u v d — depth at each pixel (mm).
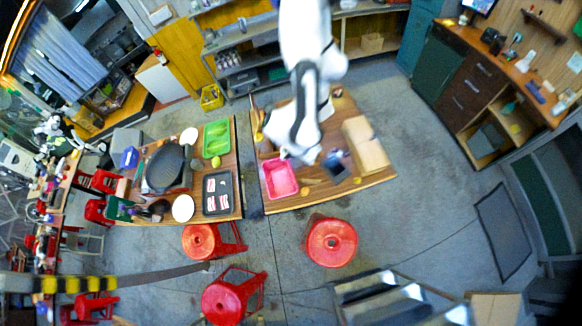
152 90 2524
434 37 995
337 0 326
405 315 356
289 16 320
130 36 3767
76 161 1483
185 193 850
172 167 804
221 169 877
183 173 823
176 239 1391
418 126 1335
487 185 762
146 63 2318
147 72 2203
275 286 987
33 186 1827
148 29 1526
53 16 961
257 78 1989
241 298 691
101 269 1289
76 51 1478
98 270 1283
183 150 912
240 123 2010
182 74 2161
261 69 2287
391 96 1620
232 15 1669
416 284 422
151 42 1658
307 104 385
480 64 641
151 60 2303
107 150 2367
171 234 1432
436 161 1100
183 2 1406
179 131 2259
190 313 935
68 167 1415
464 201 817
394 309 366
